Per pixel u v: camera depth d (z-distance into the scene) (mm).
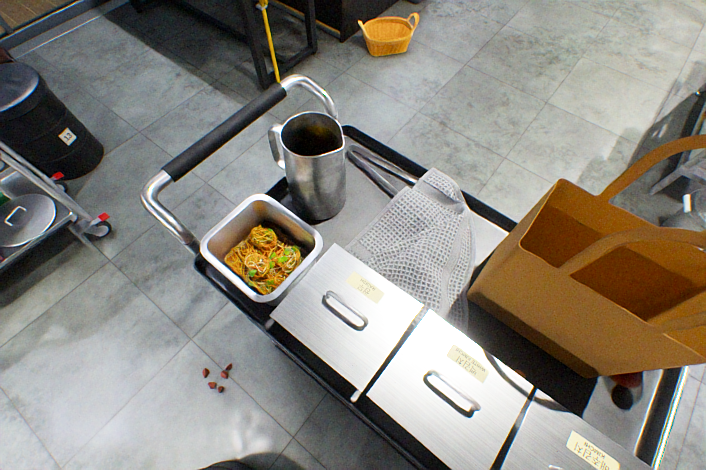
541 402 419
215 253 542
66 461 1175
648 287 478
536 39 2346
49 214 1387
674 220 1562
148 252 1550
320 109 1996
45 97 1468
